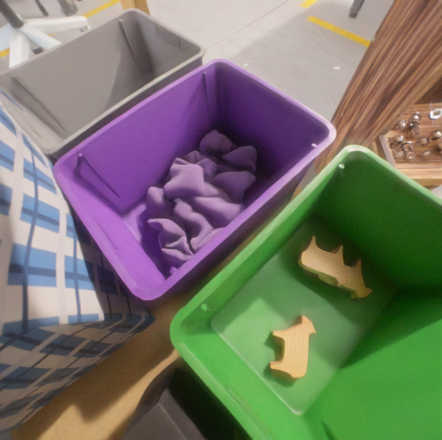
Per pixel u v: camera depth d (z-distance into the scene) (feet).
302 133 1.312
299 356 1.304
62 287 0.868
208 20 3.775
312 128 1.229
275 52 3.330
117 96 2.100
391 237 1.286
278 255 1.623
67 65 1.656
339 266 1.408
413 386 0.886
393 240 1.288
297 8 3.776
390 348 1.122
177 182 1.531
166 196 1.573
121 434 1.275
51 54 1.556
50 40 3.028
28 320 0.693
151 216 1.750
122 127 1.274
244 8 3.865
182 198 1.599
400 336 1.130
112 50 1.797
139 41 1.887
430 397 0.816
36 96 1.648
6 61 3.609
